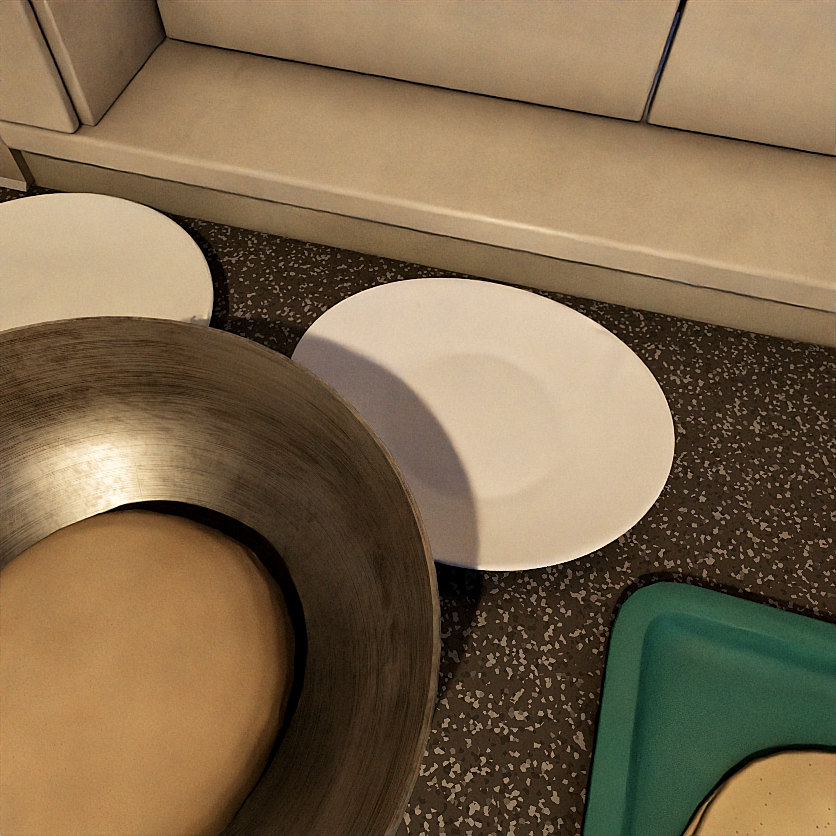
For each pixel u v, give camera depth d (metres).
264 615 0.303
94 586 0.291
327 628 0.325
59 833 0.254
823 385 0.438
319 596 0.332
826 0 0.390
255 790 0.306
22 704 0.267
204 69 0.495
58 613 0.284
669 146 0.466
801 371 0.443
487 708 0.333
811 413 0.427
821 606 0.364
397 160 0.451
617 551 0.376
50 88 0.427
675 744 0.325
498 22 0.441
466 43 0.457
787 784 0.313
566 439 0.403
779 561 0.376
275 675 0.293
